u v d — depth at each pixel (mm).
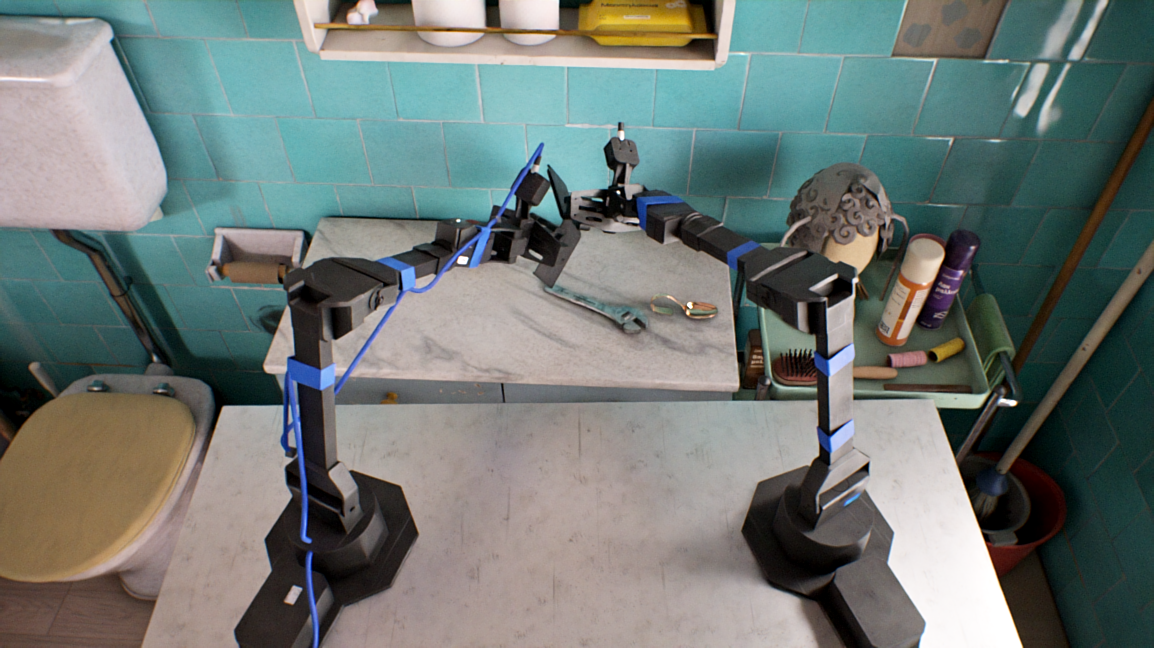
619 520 1226
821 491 1074
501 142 1524
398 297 1065
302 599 1091
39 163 1391
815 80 1397
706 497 1252
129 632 1936
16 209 1477
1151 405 1663
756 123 1466
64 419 1793
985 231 1625
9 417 2235
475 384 1447
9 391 2121
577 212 1280
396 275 1018
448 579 1166
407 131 1517
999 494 1815
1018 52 1341
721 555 1190
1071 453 1943
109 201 1449
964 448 1498
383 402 1456
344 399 1500
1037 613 1967
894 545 1200
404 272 1054
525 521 1225
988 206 1579
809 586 1150
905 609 1082
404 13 1311
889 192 1566
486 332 1465
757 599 1147
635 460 1295
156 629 1119
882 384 1440
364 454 1302
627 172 1281
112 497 1667
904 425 1339
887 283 1475
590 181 1581
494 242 1279
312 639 1101
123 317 1953
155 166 1526
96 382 1873
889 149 1493
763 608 1138
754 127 1473
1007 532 1811
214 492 1257
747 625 1123
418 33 1260
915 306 1417
